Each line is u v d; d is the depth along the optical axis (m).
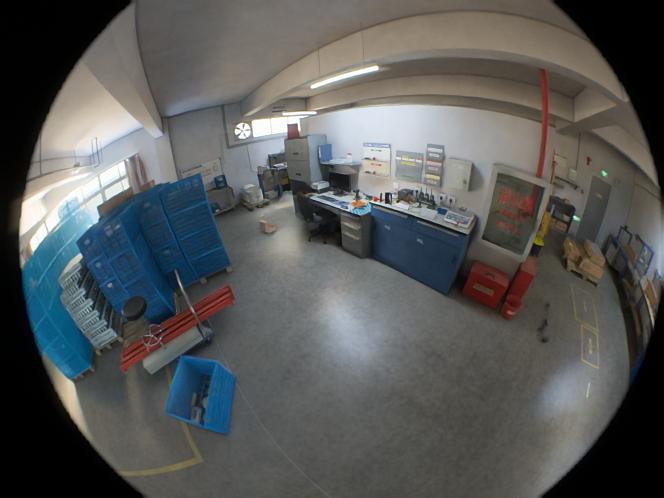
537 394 0.858
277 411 1.213
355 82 4.116
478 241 1.922
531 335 1.454
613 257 1.516
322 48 1.925
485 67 1.784
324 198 3.192
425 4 0.714
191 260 2.337
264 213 4.888
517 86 1.793
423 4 0.723
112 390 0.705
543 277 2.170
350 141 3.005
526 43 0.454
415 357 1.614
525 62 0.661
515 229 1.537
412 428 1.036
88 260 1.025
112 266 1.138
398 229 2.461
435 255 2.168
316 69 2.208
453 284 2.392
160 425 0.735
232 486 0.485
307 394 1.371
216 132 4.446
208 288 2.532
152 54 0.629
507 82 1.898
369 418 1.165
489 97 2.353
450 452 0.761
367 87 4.135
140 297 1.186
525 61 0.645
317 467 0.797
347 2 0.843
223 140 4.707
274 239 3.684
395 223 2.433
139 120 1.430
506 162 1.519
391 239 2.619
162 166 3.516
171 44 0.684
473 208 2.046
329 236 3.663
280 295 2.431
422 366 1.521
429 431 0.980
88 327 0.901
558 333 1.298
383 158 2.695
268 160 6.023
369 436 1.027
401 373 1.494
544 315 1.604
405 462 0.783
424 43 1.140
